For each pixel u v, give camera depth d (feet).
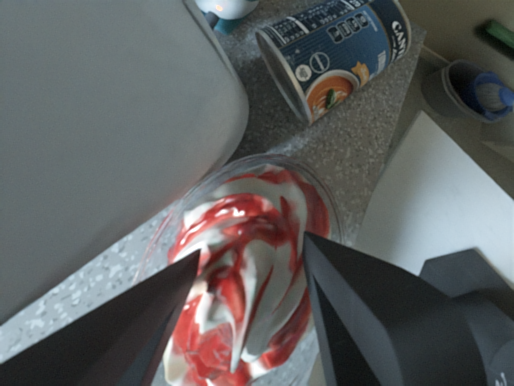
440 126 4.000
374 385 0.202
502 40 3.013
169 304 0.225
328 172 0.643
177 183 0.244
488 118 3.294
